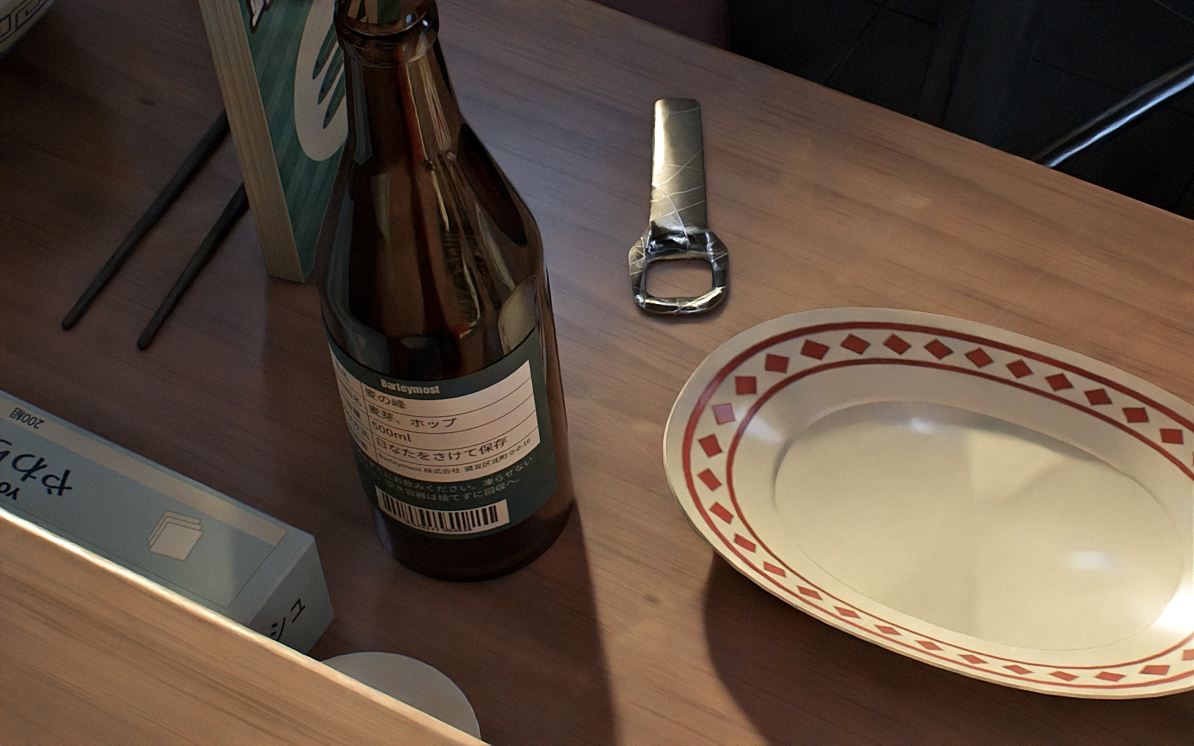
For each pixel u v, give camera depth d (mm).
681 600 934
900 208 1046
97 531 904
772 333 980
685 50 1107
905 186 1053
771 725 900
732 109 1084
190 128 1093
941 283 1020
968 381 974
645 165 1067
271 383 1005
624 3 1513
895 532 940
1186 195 2122
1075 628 911
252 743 643
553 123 1084
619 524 956
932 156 1063
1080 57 2226
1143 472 948
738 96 1089
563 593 938
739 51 2250
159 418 997
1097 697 873
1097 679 884
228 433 991
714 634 924
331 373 1007
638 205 1054
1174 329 1001
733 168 1064
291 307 1029
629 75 1100
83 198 1070
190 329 1024
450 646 927
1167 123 2173
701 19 1518
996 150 1064
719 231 1043
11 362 1018
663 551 948
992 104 1890
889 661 914
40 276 1045
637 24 1119
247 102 962
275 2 952
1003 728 895
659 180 1058
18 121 1100
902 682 908
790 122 1078
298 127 996
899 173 1058
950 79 1882
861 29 2259
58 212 1066
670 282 1027
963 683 907
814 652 918
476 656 923
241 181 1072
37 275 1045
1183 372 987
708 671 915
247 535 900
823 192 1053
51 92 1110
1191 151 2152
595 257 1037
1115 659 896
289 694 651
